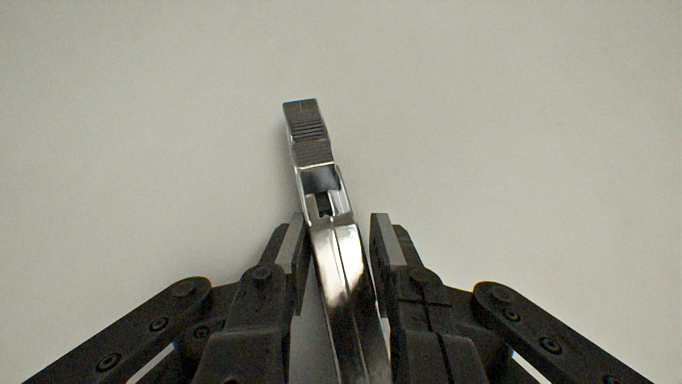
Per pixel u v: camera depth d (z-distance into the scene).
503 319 0.054
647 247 0.141
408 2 0.212
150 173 0.141
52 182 0.136
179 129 0.153
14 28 0.176
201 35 0.184
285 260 0.075
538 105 0.177
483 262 0.133
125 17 0.186
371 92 0.173
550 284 0.131
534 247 0.138
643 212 0.150
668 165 0.164
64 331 0.111
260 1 0.202
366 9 0.206
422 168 0.152
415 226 0.138
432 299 0.060
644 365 0.119
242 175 0.144
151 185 0.138
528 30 0.207
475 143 0.161
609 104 0.181
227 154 0.148
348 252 0.091
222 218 0.134
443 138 0.162
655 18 0.224
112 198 0.134
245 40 0.184
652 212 0.150
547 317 0.055
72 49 0.171
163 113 0.156
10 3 0.185
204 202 0.136
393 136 0.160
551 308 0.126
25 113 0.151
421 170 0.152
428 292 0.062
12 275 0.118
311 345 0.114
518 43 0.201
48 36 0.175
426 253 0.133
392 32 0.197
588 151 0.164
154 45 0.177
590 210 0.148
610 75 0.193
